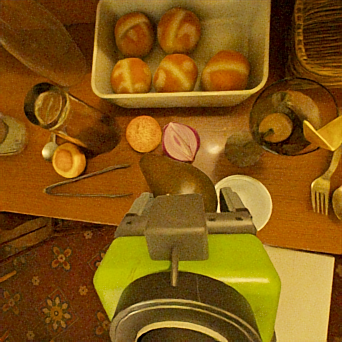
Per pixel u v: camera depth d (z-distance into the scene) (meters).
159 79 0.296
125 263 0.090
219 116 0.329
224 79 0.274
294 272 0.446
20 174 0.400
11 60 0.419
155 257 0.087
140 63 0.307
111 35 0.340
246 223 0.106
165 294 0.065
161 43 0.314
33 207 0.390
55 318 1.353
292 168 0.304
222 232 0.104
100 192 0.364
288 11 0.317
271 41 0.320
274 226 0.305
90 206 0.366
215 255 0.086
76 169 0.334
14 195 0.400
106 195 0.340
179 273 0.072
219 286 0.069
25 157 0.399
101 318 1.289
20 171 0.400
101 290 0.085
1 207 0.404
